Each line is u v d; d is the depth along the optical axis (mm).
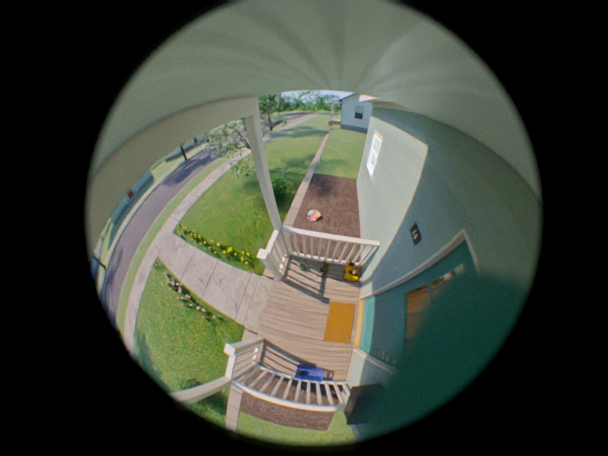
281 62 156
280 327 1562
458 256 442
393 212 1403
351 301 1894
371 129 2573
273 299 1886
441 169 599
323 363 1141
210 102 352
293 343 1385
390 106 1354
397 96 370
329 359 1191
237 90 337
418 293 1801
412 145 971
